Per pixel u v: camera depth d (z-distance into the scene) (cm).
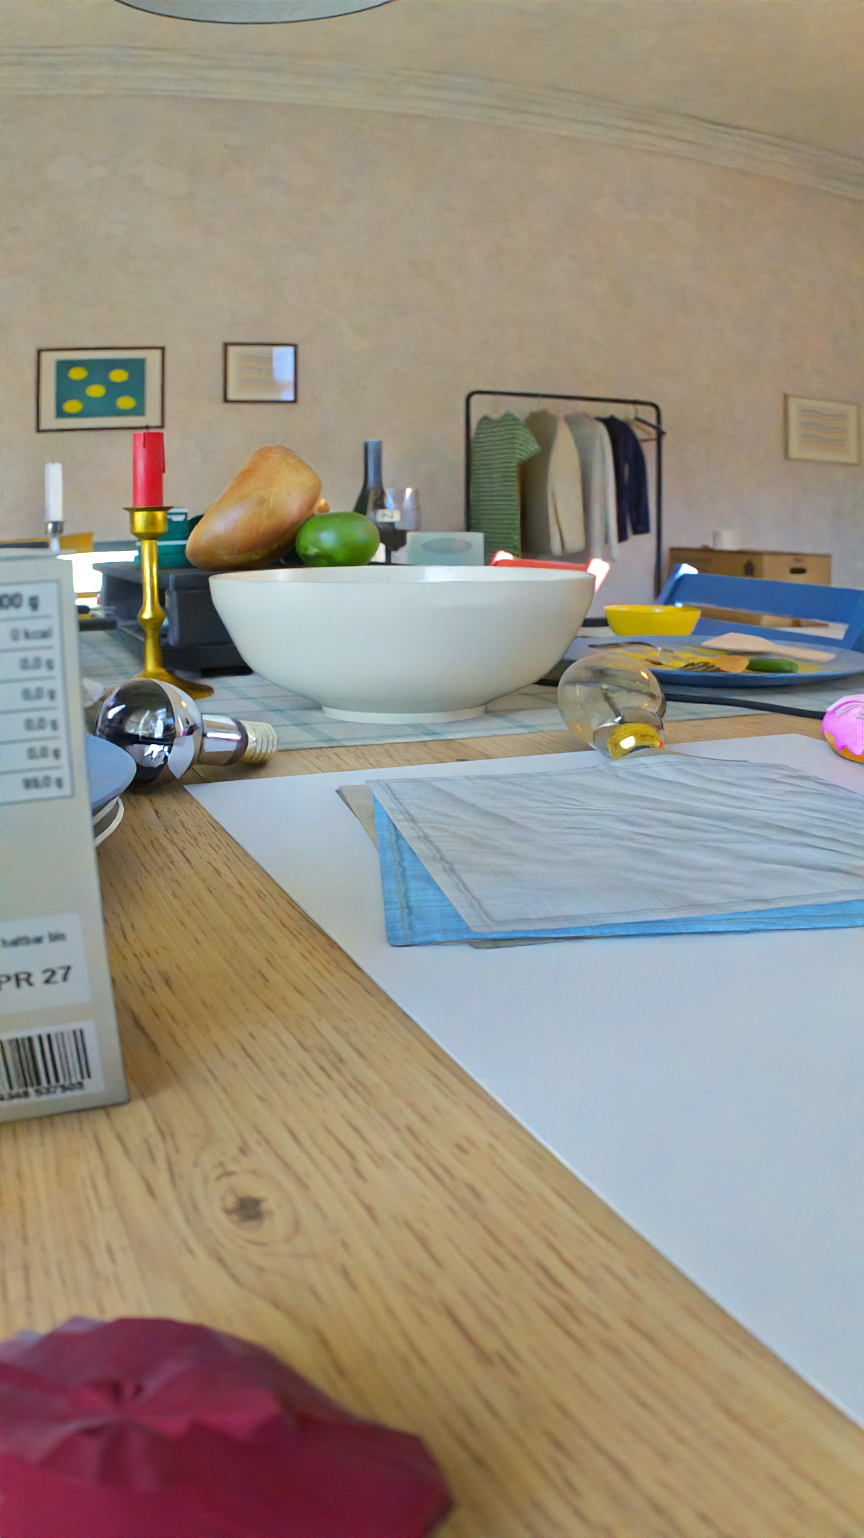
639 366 498.8
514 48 378.8
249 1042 28.0
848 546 566.7
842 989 30.2
